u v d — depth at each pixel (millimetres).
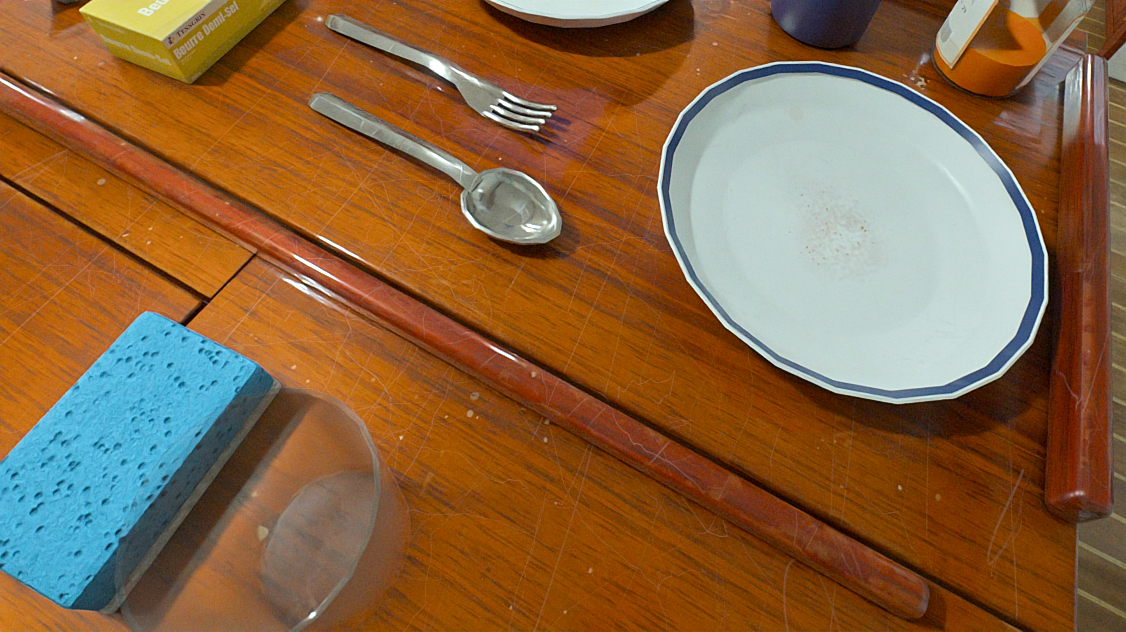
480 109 419
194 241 349
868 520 295
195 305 328
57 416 263
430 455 295
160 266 338
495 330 334
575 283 354
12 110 369
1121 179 1417
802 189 404
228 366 281
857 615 273
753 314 342
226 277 338
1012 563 290
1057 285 374
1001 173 389
